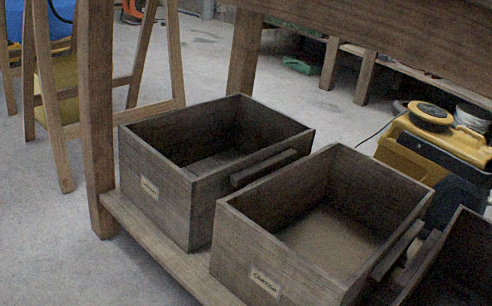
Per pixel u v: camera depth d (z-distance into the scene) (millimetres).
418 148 1117
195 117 1020
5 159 1229
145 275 920
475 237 735
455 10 291
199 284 730
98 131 846
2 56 1418
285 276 600
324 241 861
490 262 717
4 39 1407
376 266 602
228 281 718
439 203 1097
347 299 570
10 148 1294
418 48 327
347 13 367
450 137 1097
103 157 887
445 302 721
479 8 275
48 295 794
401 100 2146
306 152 995
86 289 841
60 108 1449
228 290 727
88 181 925
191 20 3516
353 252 838
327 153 904
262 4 436
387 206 880
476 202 1008
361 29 362
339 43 2140
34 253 898
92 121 822
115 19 3264
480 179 982
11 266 836
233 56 1138
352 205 951
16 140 1349
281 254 592
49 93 1038
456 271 784
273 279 623
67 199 1116
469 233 744
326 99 2165
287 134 1036
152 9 1388
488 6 223
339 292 529
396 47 342
